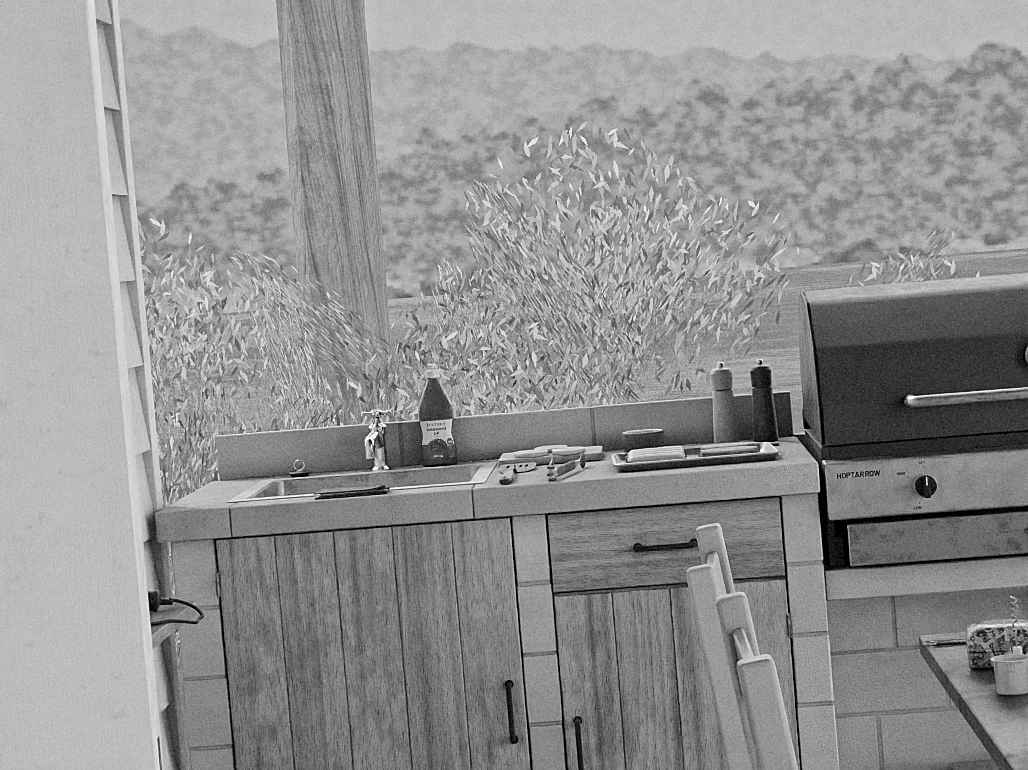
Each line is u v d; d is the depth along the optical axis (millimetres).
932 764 5196
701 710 4659
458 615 4676
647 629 4656
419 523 4753
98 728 1419
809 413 4949
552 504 4624
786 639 4642
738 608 2503
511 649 4672
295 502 4653
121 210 4730
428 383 5190
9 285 1403
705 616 2744
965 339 4681
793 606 4640
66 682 1416
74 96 1401
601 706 4669
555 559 4658
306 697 4698
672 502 4612
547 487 4623
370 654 4687
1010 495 4591
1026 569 4633
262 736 4707
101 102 1429
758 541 4635
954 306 4746
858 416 4661
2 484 1408
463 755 4688
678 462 4703
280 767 4709
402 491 4690
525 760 4682
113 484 1413
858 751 5202
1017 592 5165
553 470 4646
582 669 4667
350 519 4646
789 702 4649
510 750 4683
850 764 5204
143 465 4745
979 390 4649
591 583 4657
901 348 4684
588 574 4656
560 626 4664
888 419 4659
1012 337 4674
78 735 1418
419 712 4688
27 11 1397
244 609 4695
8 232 1402
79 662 1416
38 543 1411
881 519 5078
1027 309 4721
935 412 4653
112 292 1409
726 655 2744
